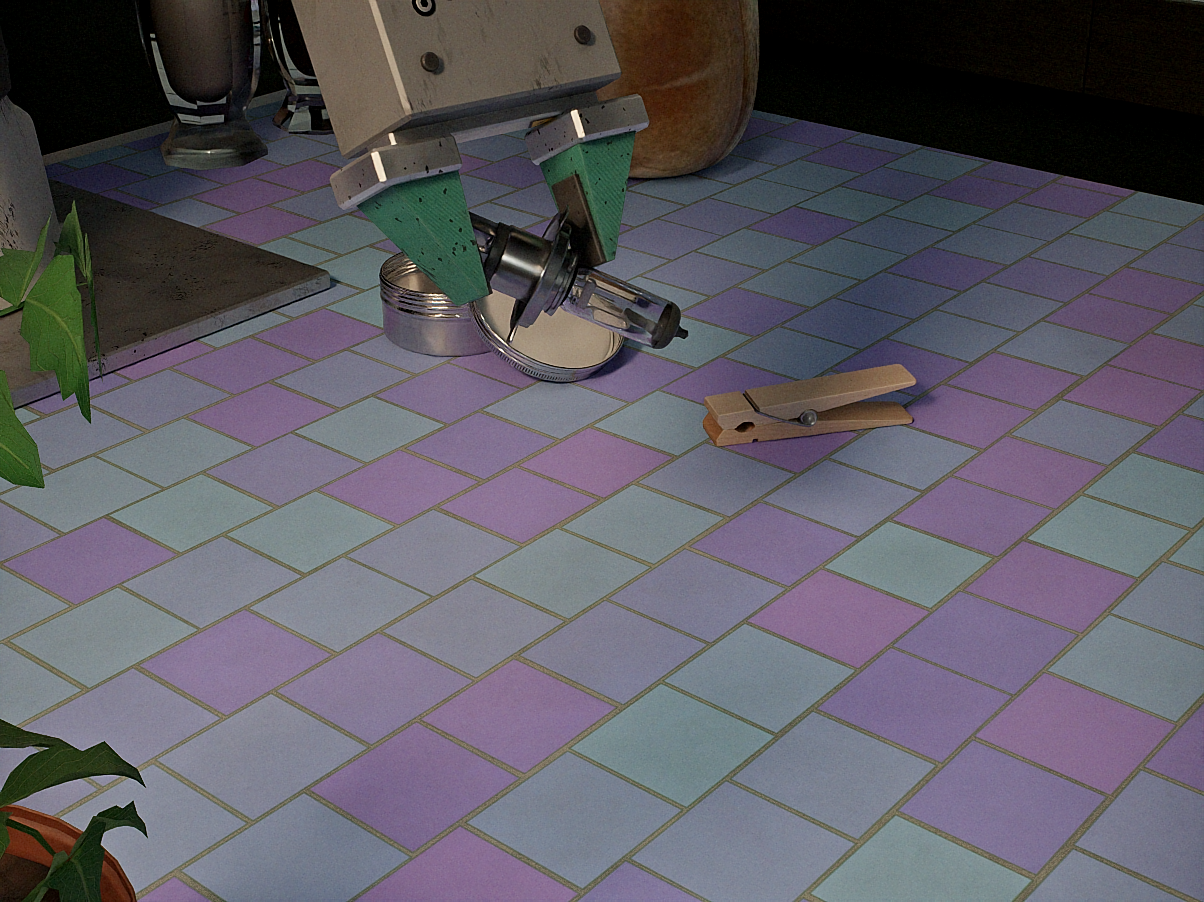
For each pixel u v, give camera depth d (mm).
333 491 774
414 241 563
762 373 884
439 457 803
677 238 1061
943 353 905
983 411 843
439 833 565
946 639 665
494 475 786
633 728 615
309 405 853
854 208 1109
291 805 578
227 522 749
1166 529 739
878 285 991
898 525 744
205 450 810
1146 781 587
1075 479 780
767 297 975
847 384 822
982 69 4185
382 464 797
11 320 922
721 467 792
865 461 797
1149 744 605
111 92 4101
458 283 567
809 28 4465
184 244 1024
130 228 1050
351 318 951
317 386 873
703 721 618
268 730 615
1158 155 3622
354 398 860
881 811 573
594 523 747
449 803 578
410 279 955
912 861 551
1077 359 897
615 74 588
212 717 622
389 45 540
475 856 554
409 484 779
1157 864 549
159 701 631
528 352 871
